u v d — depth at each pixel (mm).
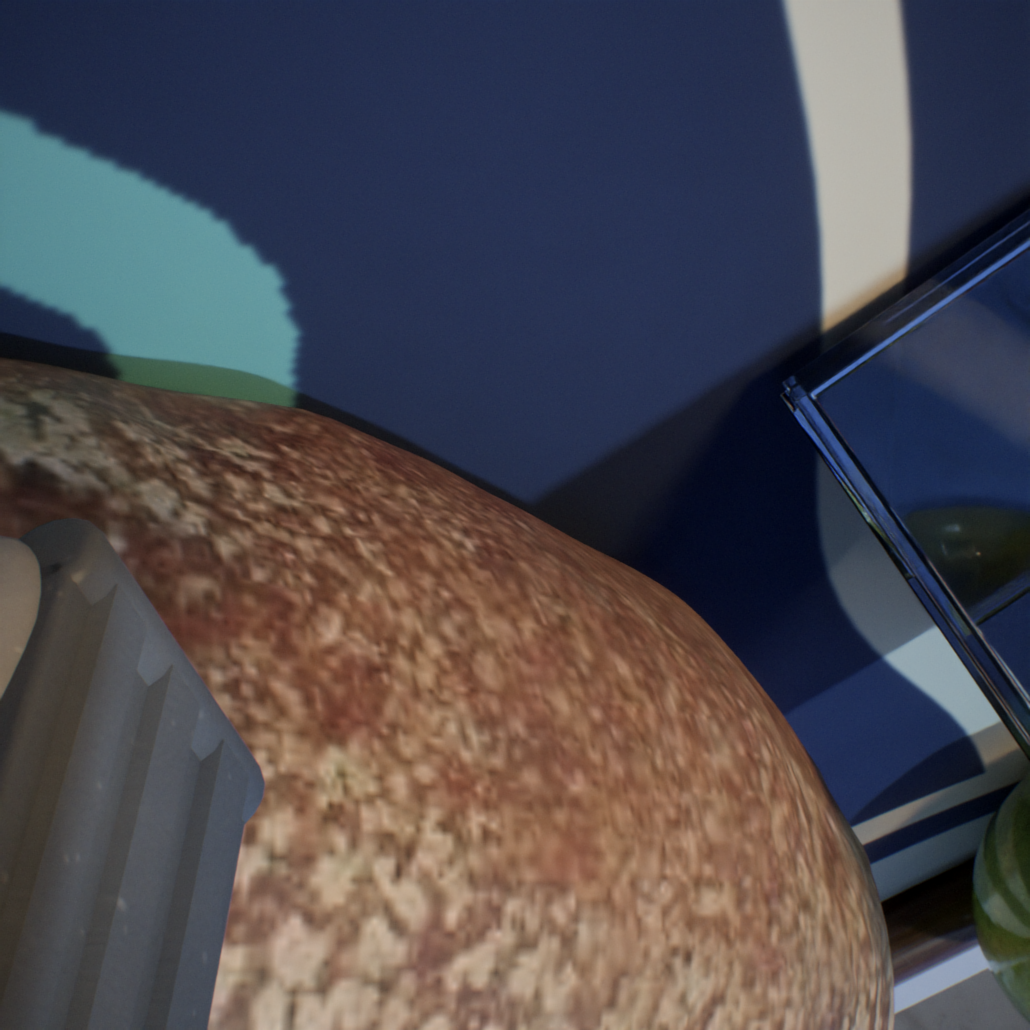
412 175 151
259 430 148
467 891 131
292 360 163
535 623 147
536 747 139
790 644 243
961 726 289
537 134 152
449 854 130
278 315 158
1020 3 162
